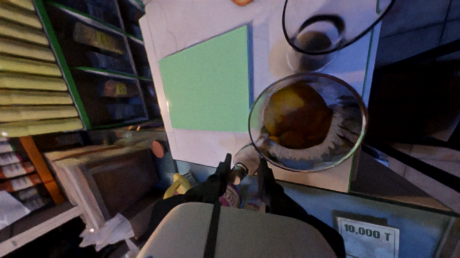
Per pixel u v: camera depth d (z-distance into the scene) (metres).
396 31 0.641
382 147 0.482
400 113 0.708
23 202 0.691
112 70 0.837
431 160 0.698
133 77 0.958
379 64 0.698
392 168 0.784
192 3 0.199
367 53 0.123
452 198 0.697
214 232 0.055
